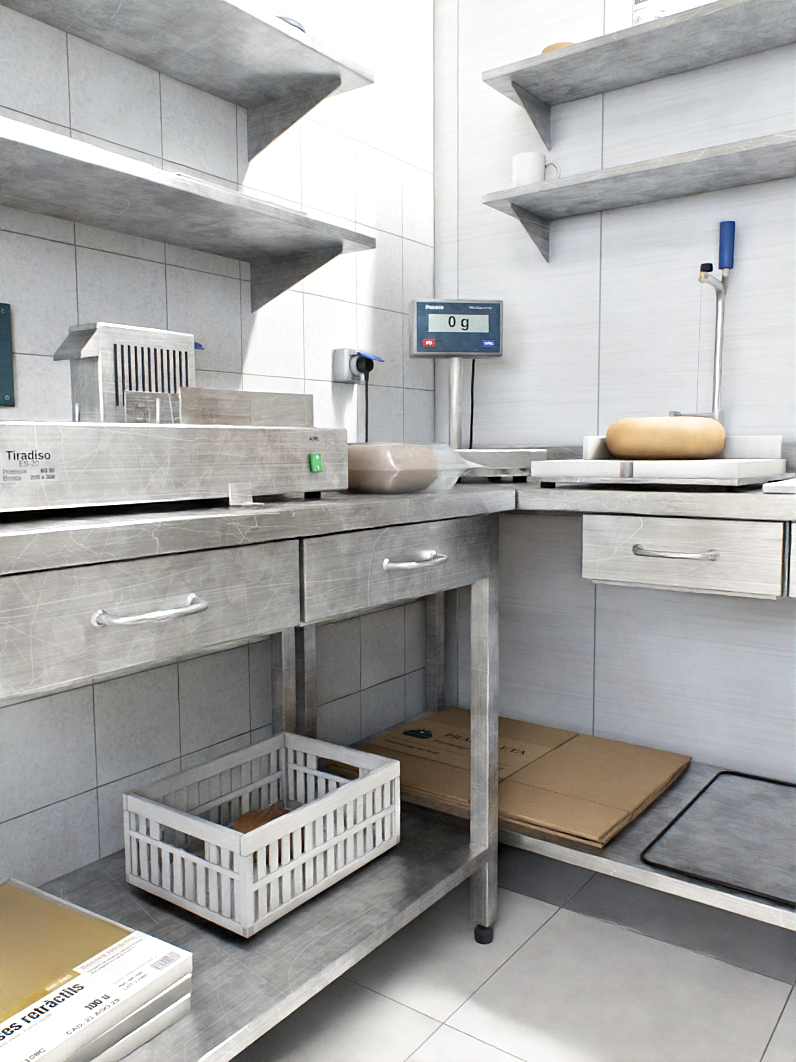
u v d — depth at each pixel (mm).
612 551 1530
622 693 2211
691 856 1598
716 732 2077
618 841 1660
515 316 2305
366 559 1283
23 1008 1062
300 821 1405
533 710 2368
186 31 1497
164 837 1557
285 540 1143
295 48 1564
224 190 1417
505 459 1839
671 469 1461
